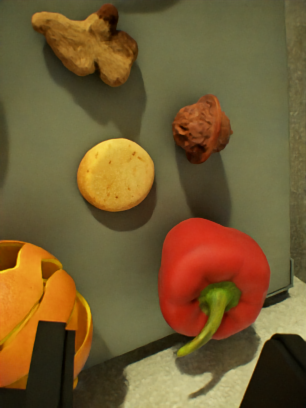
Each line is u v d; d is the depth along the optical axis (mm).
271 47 249
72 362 58
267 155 279
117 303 277
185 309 225
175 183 259
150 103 232
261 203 294
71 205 237
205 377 291
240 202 286
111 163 226
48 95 209
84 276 259
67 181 231
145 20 213
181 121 219
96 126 225
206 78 240
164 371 303
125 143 228
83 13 200
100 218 248
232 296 230
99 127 226
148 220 262
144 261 273
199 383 286
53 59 203
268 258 318
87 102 218
